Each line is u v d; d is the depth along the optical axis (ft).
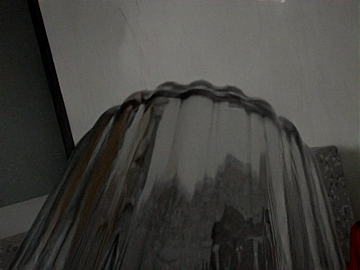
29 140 3.903
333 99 1.386
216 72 1.869
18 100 3.893
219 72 1.852
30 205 2.956
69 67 3.476
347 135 1.371
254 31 1.619
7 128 3.854
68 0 3.166
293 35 1.466
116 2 2.523
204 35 1.883
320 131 1.459
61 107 3.796
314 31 1.390
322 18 1.353
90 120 3.336
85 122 3.444
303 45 1.440
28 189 3.879
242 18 1.658
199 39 1.920
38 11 3.781
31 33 3.956
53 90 3.876
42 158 3.928
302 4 1.406
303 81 1.474
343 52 1.317
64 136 3.904
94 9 2.809
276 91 1.592
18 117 3.886
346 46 1.304
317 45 1.392
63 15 3.326
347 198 1.251
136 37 2.411
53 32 3.621
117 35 2.608
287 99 1.554
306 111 1.492
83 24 3.025
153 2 2.178
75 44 3.245
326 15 1.339
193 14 1.917
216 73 1.871
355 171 1.376
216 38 1.818
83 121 3.479
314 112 1.463
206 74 1.934
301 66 1.467
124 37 2.535
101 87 3.002
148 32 2.286
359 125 1.326
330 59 1.362
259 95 1.673
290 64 1.506
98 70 2.980
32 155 3.904
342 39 1.310
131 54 2.508
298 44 1.457
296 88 1.507
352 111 1.336
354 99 1.321
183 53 2.052
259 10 1.574
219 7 1.758
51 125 3.966
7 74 3.878
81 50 3.168
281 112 1.594
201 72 1.963
